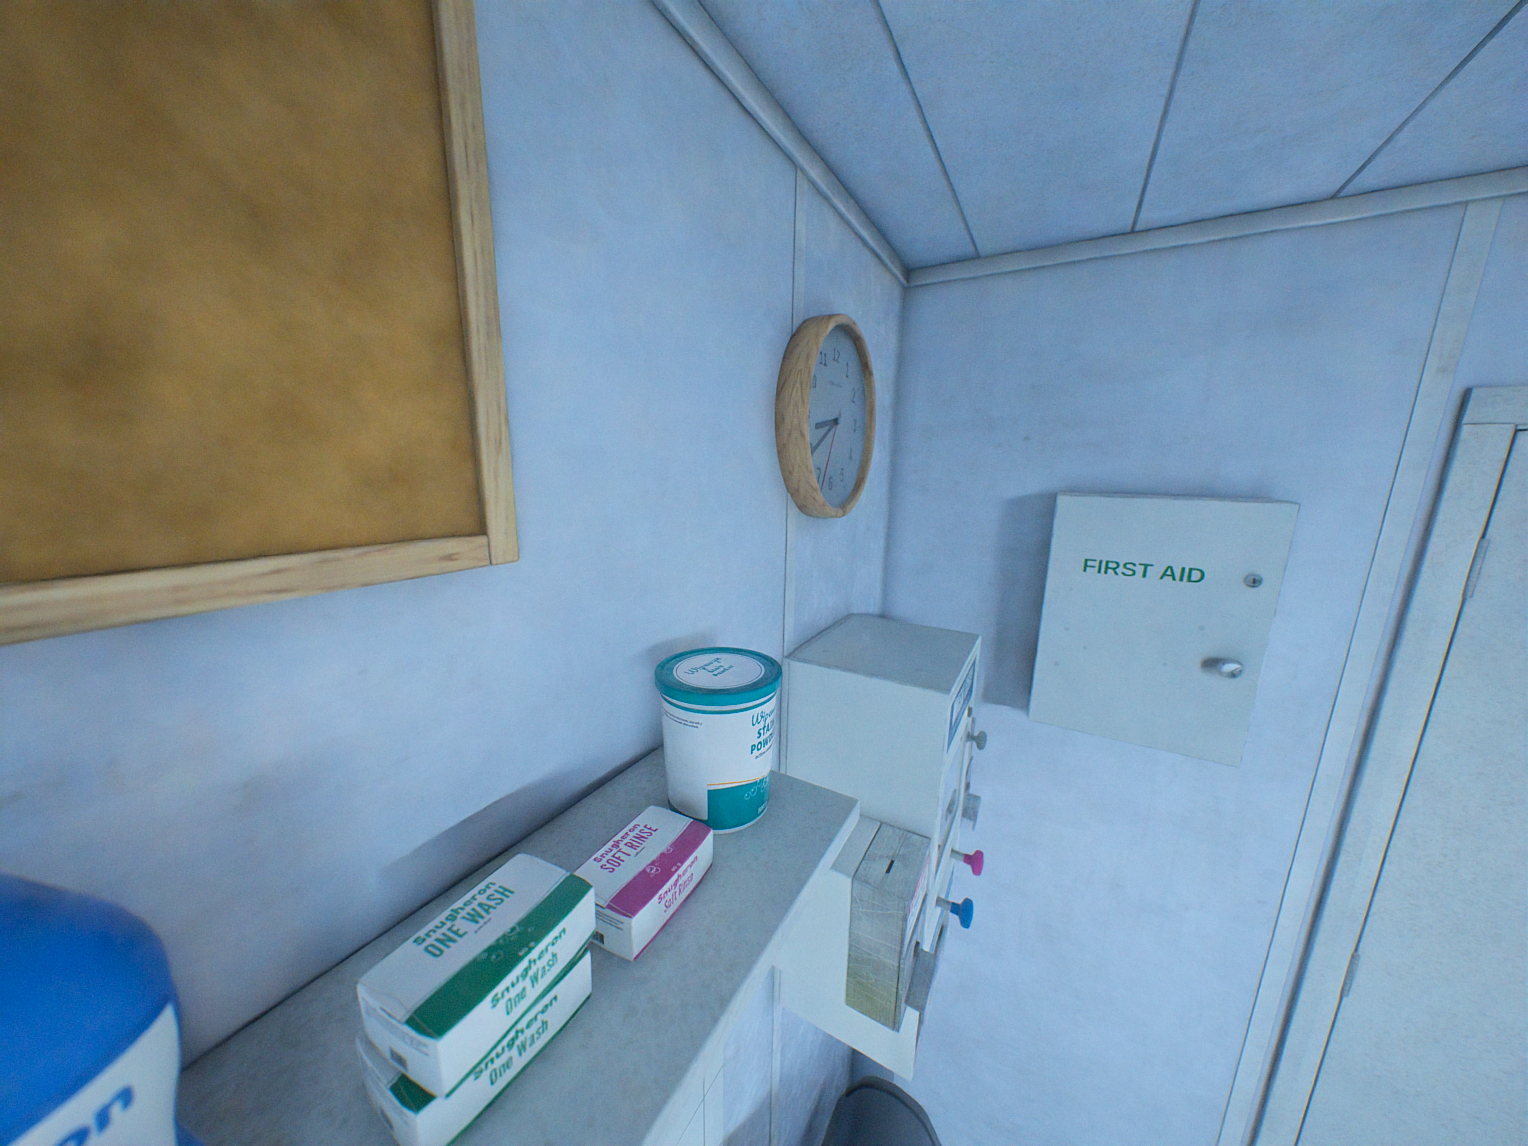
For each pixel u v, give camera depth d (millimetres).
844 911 674
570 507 427
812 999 895
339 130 259
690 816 431
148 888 244
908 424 1160
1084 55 524
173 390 222
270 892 284
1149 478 962
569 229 395
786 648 813
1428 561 797
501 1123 240
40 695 211
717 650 495
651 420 497
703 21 477
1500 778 809
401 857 342
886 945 652
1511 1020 848
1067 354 992
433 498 319
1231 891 1008
